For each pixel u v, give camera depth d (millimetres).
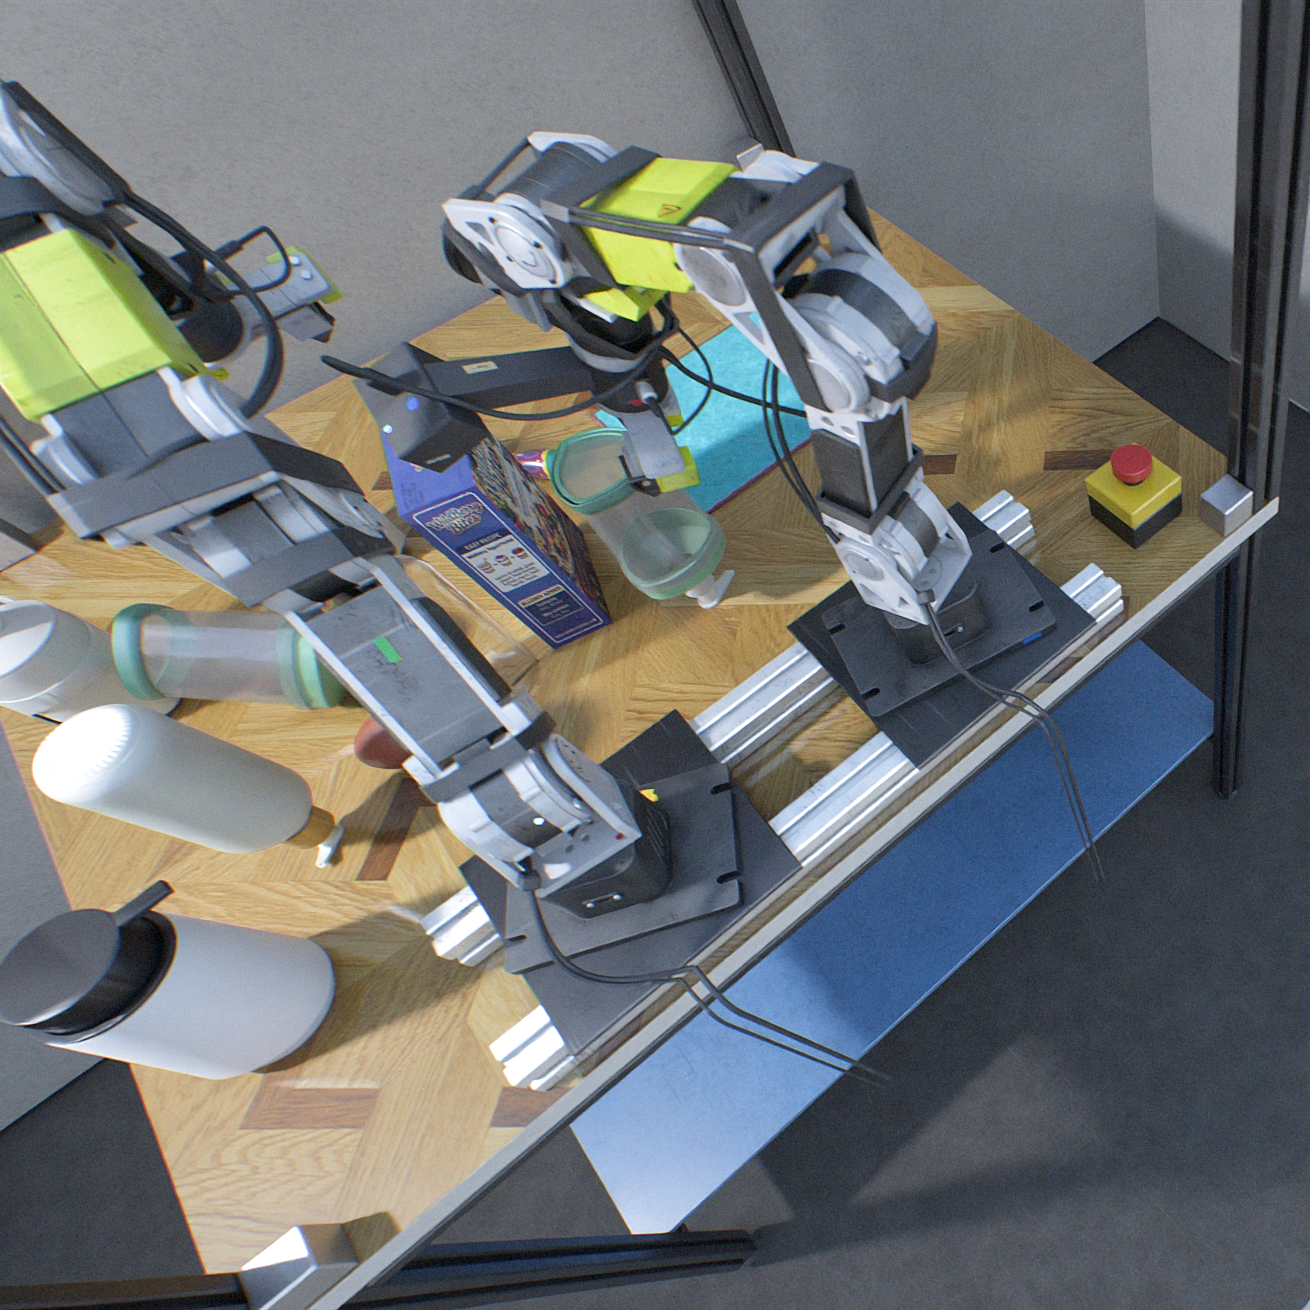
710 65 1214
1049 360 1067
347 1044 728
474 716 602
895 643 820
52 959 607
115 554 991
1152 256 2058
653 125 1210
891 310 522
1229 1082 1388
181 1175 689
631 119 1189
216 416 480
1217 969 1469
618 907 709
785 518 971
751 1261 1300
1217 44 1574
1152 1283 1267
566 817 620
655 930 707
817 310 505
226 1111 709
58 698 805
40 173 470
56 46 844
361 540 553
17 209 462
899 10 1342
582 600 876
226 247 600
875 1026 1227
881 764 780
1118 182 1850
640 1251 1034
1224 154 1723
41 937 615
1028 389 1046
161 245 969
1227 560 986
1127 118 1764
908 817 817
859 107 1387
